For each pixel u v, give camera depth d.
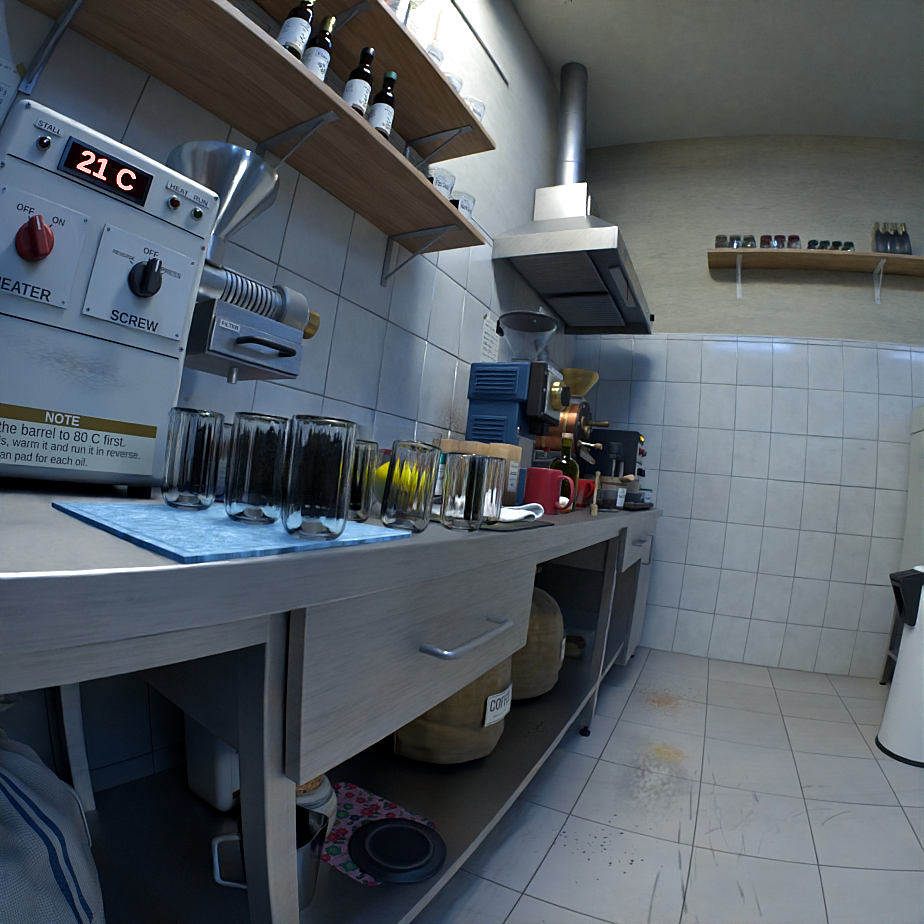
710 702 1.826
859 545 2.101
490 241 1.846
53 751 0.574
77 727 0.572
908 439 2.015
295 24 0.651
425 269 1.471
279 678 0.339
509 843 0.963
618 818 1.067
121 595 0.193
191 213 0.443
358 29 0.871
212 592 0.240
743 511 2.419
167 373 0.449
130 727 0.712
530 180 2.171
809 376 2.302
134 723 0.721
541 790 1.199
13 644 0.145
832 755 1.291
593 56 2.168
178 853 0.546
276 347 0.567
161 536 0.264
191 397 0.830
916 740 1.129
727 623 2.391
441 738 0.931
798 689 1.918
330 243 1.105
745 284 2.496
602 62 2.201
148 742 0.742
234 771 0.693
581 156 2.214
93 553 0.207
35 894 0.217
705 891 0.765
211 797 0.672
